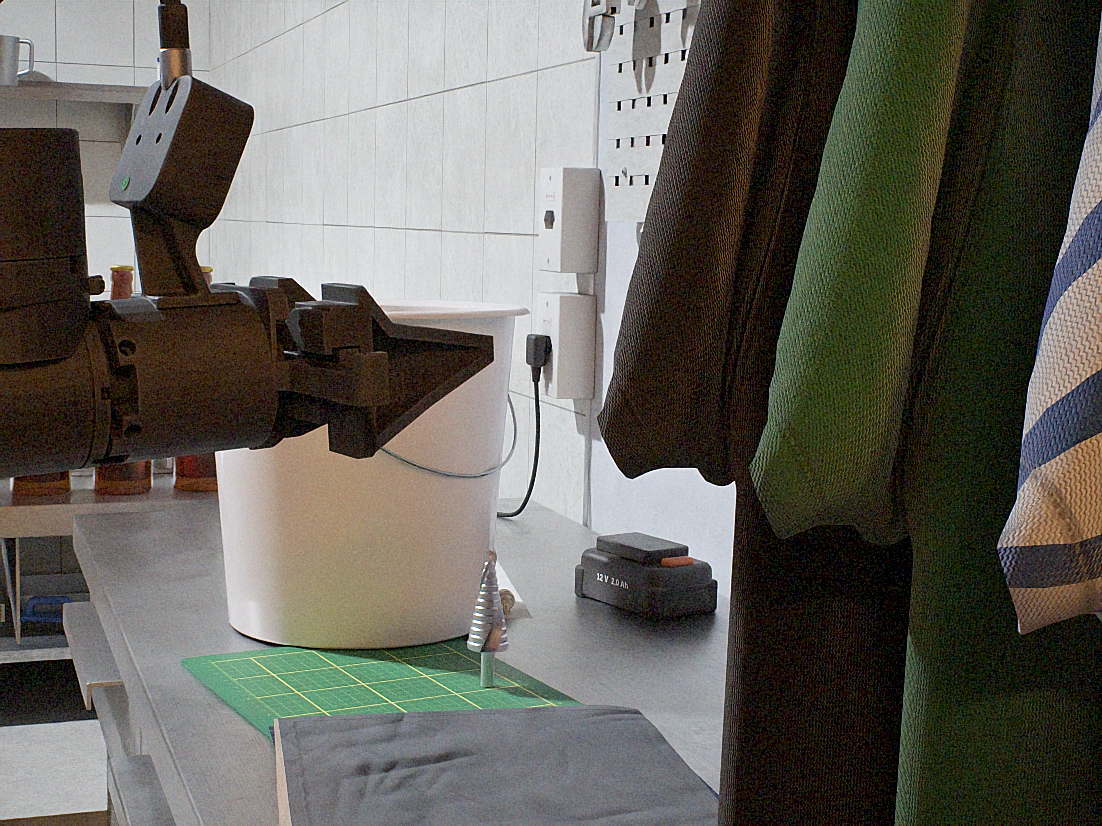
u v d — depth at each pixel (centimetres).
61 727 384.5
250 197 386.0
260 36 370.4
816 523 34.5
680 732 109.0
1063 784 35.5
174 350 54.9
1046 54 34.2
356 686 116.8
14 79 412.0
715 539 153.8
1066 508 24.8
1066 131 34.4
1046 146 33.9
